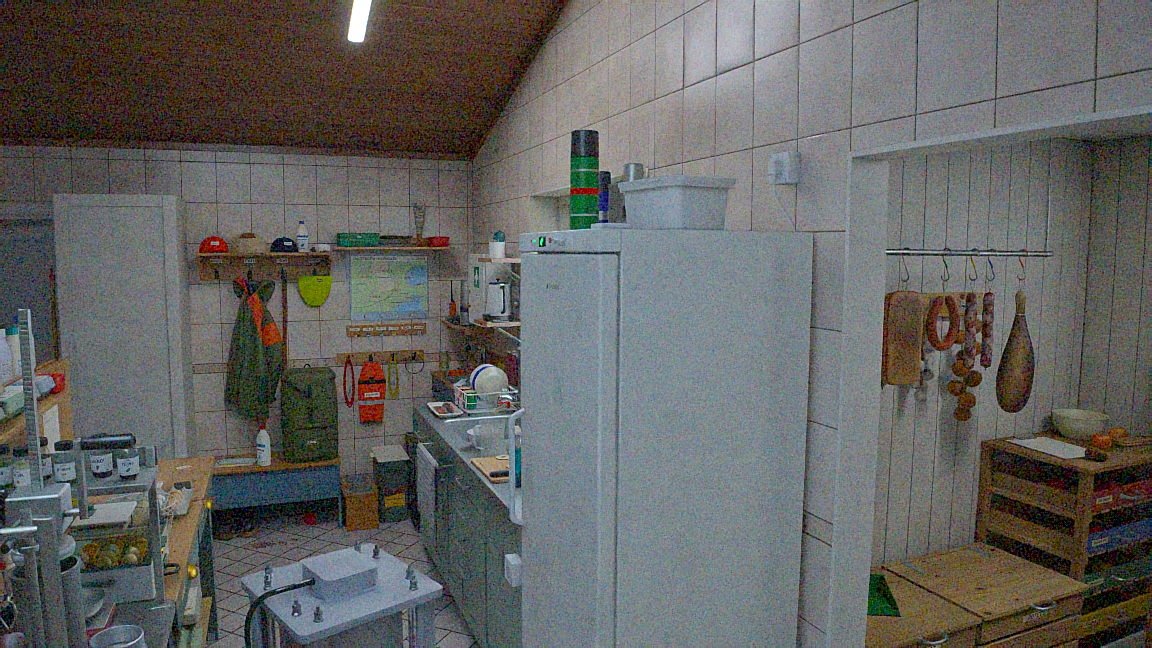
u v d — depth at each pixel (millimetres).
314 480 4678
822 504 1982
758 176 2198
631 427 1785
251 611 1965
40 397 2375
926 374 2729
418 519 4762
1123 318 3054
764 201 2176
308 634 1805
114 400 4062
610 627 1815
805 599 2055
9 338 2776
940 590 2574
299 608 1902
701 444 1865
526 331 2226
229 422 4804
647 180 1988
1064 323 3167
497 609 2876
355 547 2305
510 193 4457
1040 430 3169
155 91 3941
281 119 4429
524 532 2313
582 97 3400
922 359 2741
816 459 2000
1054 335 3147
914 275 2800
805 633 2058
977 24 1483
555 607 2073
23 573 1301
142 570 1901
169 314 4125
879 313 1907
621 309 1748
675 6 2602
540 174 3958
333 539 4586
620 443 1779
